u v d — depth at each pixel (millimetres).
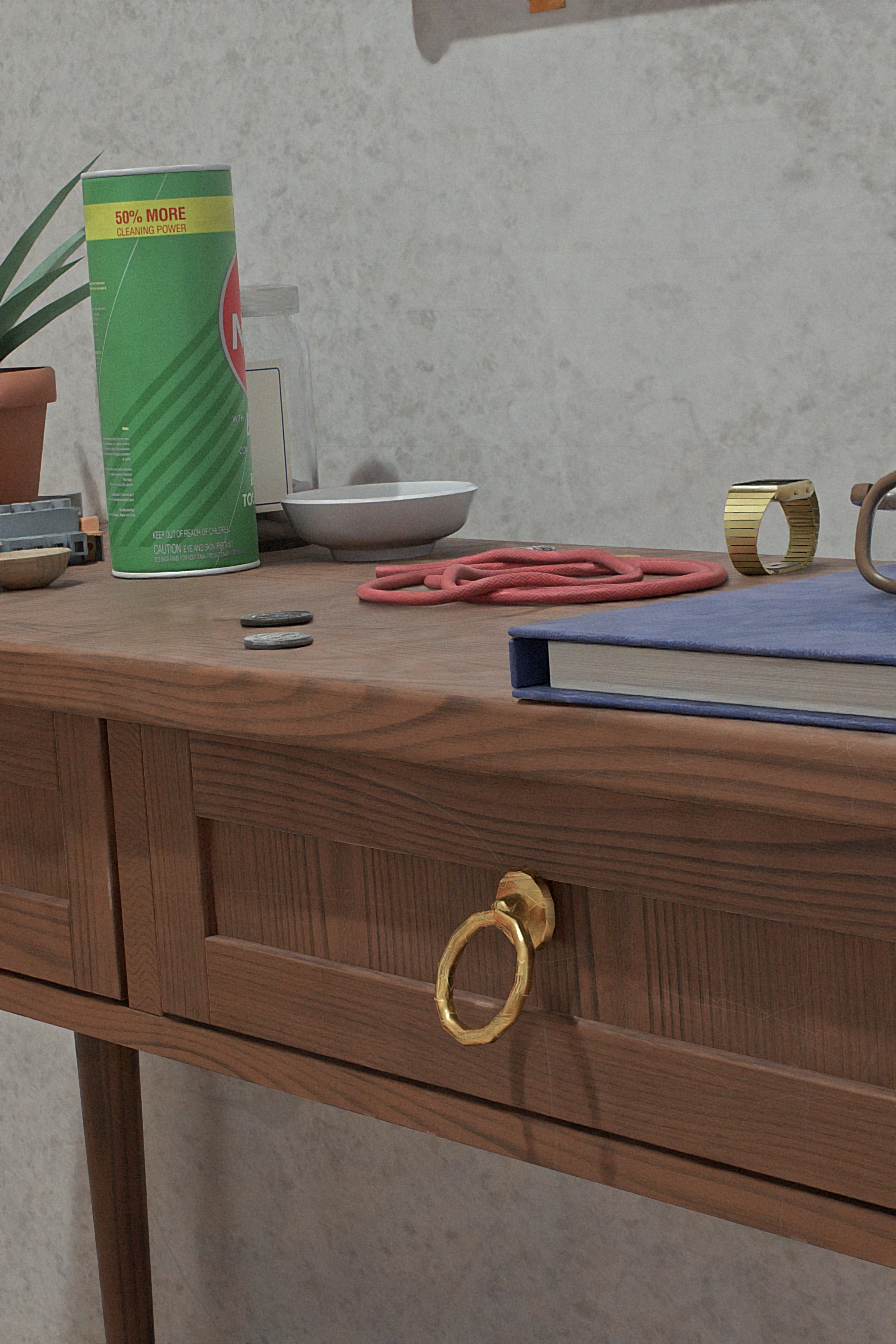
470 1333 1700
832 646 932
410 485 1558
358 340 1667
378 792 1133
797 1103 983
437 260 1607
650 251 1482
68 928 1314
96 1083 1839
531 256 1549
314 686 1117
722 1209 1020
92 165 1845
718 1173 1019
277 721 1137
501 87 1551
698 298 1461
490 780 1082
